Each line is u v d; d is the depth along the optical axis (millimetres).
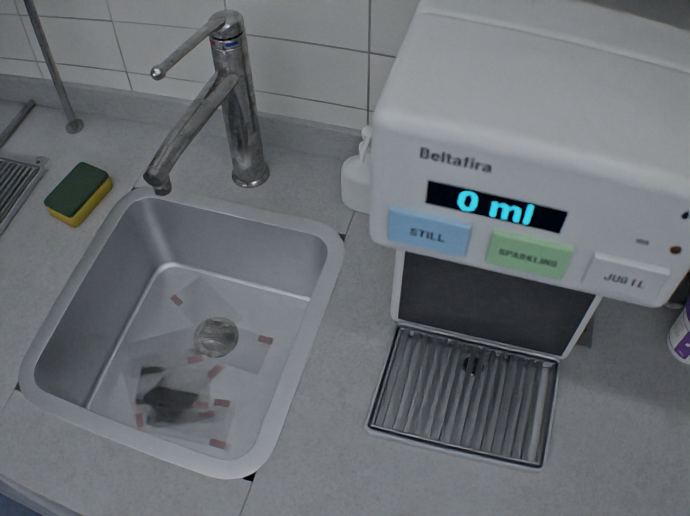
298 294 986
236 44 727
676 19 441
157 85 948
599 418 695
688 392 709
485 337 739
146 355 921
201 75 907
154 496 641
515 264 422
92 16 864
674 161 340
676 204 340
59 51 943
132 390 885
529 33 418
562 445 677
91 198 882
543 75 386
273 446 681
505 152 354
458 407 694
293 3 763
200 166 948
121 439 680
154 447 676
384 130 369
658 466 653
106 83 976
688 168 337
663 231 360
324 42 800
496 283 650
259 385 894
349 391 725
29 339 760
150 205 923
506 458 656
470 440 683
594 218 371
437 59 394
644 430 682
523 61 395
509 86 378
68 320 798
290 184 923
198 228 934
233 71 755
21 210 898
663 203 343
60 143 989
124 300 936
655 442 672
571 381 727
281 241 898
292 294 988
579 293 622
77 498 634
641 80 388
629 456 663
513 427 691
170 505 636
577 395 715
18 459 657
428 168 382
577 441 679
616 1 452
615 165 340
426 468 666
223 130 973
